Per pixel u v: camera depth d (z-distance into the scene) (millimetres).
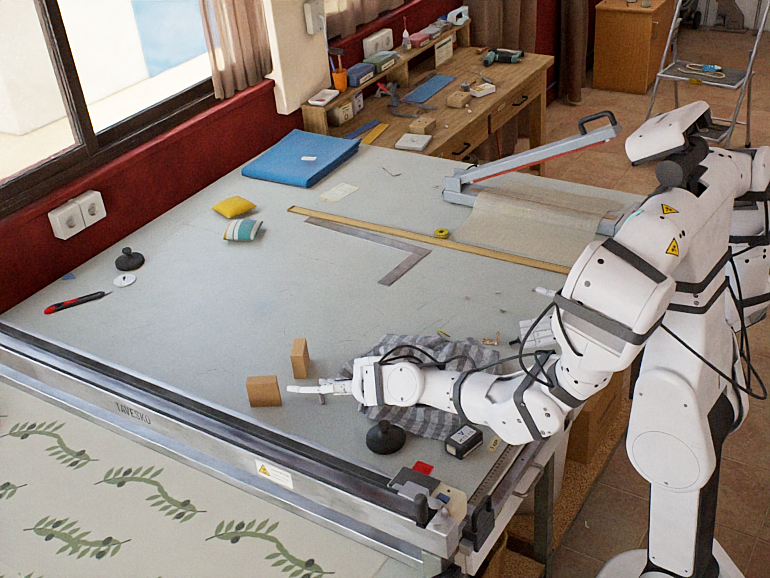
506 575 2447
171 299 2485
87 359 2189
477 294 2379
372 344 2229
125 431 1925
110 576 1674
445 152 3475
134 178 2898
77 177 2747
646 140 1374
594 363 1359
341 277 2508
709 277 1455
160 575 1666
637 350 1314
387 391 1671
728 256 1513
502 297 2357
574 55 5500
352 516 1601
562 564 2693
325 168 3066
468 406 1589
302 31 3373
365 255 2599
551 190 2846
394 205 2849
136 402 1828
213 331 2335
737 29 6618
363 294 2425
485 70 4004
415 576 1620
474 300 2356
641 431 1603
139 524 1779
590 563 2687
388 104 3753
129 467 1924
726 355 1611
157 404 1828
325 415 2016
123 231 2911
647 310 1273
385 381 1676
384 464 1868
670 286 1286
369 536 1616
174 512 1799
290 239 2717
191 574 1662
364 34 3789
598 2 6063
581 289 1321
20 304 2529
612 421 2911
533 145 4316
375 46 3855
